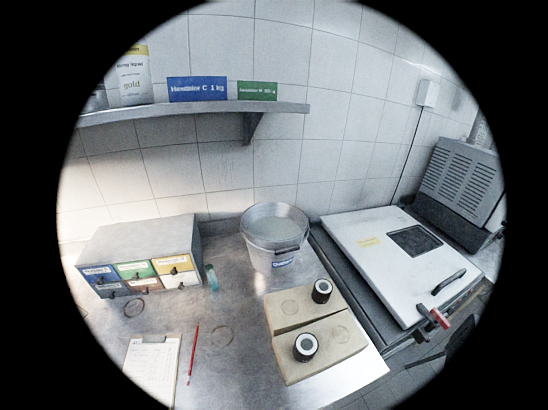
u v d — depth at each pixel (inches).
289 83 23.40
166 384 13.62
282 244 21.79
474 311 52.96
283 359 15.16
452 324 49.98
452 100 33.45
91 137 18.45
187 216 25.71
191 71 19.02
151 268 19.80
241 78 21.31
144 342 16.37
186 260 20.83
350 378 15.48
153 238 21.29
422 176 43.95
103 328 16.74
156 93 18.98
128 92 11.85
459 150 30.72
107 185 22.29
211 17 16.30
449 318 33.11
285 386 14.90
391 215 38.43
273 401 13.73
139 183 23.94
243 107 13.56
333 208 39.19
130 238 20.85
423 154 39.61
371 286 23.89
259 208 28.14
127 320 18.27
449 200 34.51
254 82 15.17
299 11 18.36
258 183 30.44
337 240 31.05
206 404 12.91
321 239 32.60
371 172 37.17
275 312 19.20
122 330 17.15
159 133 21.59
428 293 21.76
